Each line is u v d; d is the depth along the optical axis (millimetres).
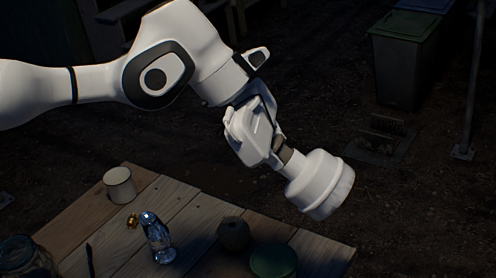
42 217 2574
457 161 2541
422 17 2833
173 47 701
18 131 3374
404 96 2909
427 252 2076
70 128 3308
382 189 2446
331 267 1108
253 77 779
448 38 3170
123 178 1414
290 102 3227
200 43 723
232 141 732
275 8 4659
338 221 2305
